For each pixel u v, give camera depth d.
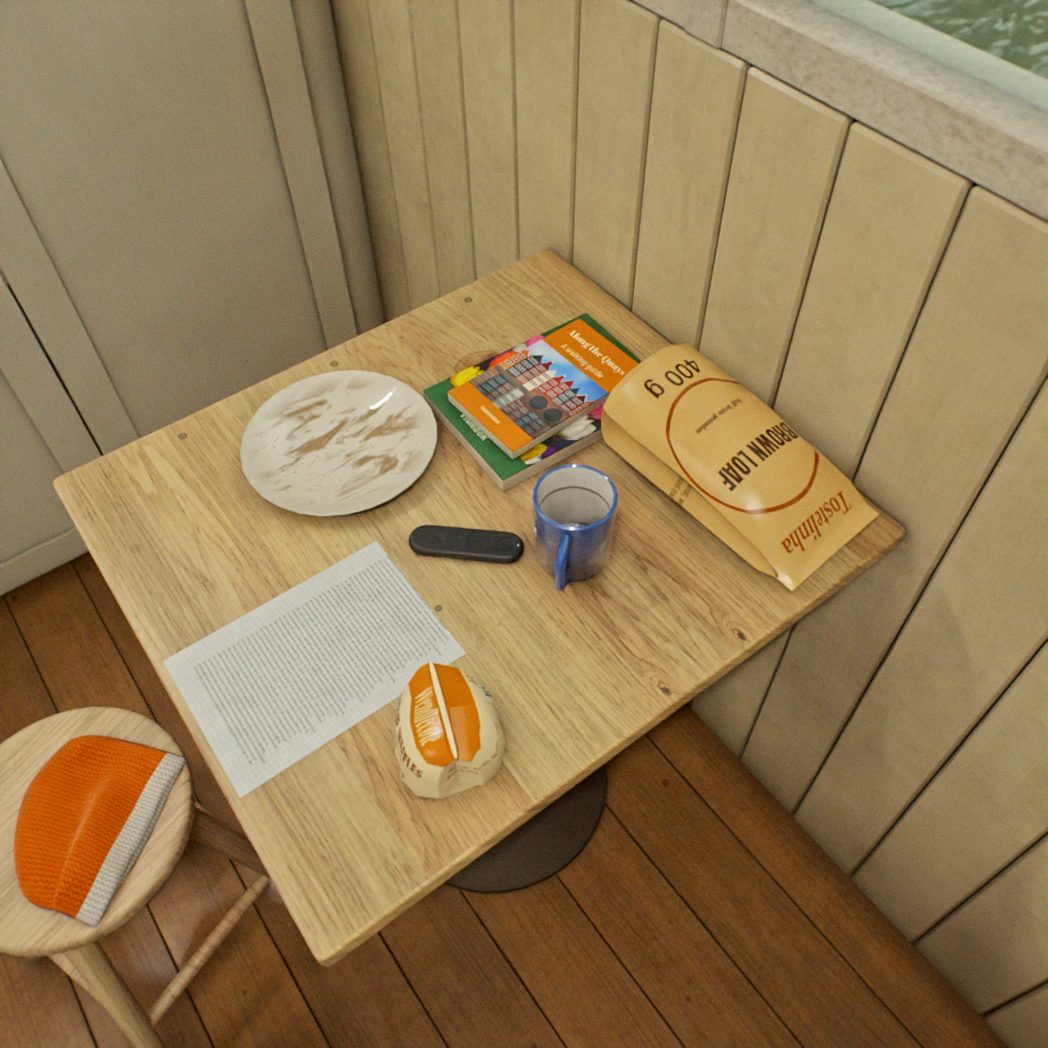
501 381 1.073
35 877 1.032
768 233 0.935
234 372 1.806
